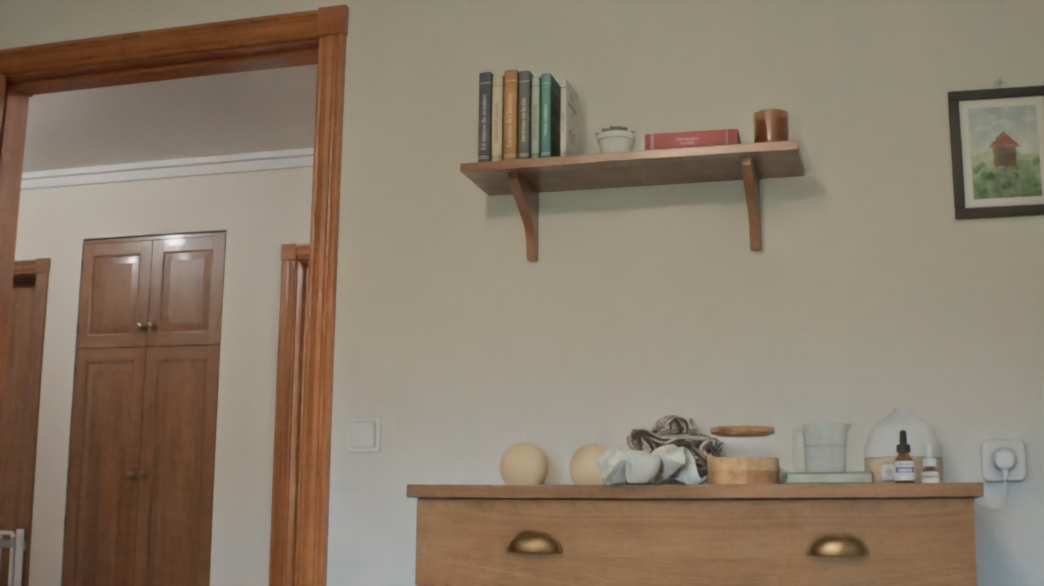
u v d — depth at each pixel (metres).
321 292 2.982
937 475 2.150
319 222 3.015
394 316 2.937
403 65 3.048
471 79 2.991
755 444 2.655
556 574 2.198
